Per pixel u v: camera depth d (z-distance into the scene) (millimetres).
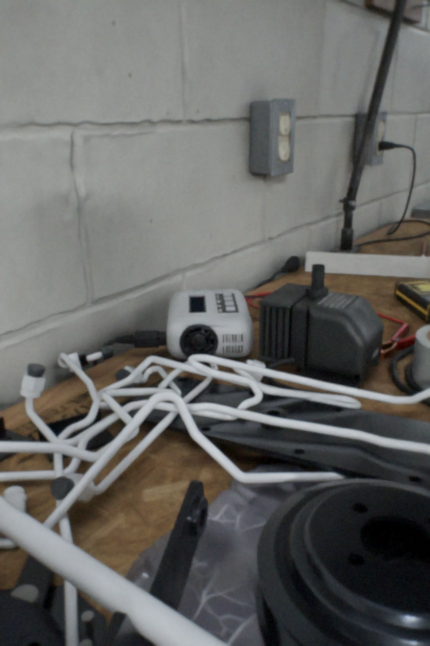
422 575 281
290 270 1000
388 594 270
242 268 930
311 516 324
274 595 290
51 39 549
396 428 464
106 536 388
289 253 1058
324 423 480
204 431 476
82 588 267
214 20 744
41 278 596
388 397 513
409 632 257
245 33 806
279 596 288
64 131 584
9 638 283
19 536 297
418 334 600
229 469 407
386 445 421
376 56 1211
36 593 320
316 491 364
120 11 612
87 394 585
